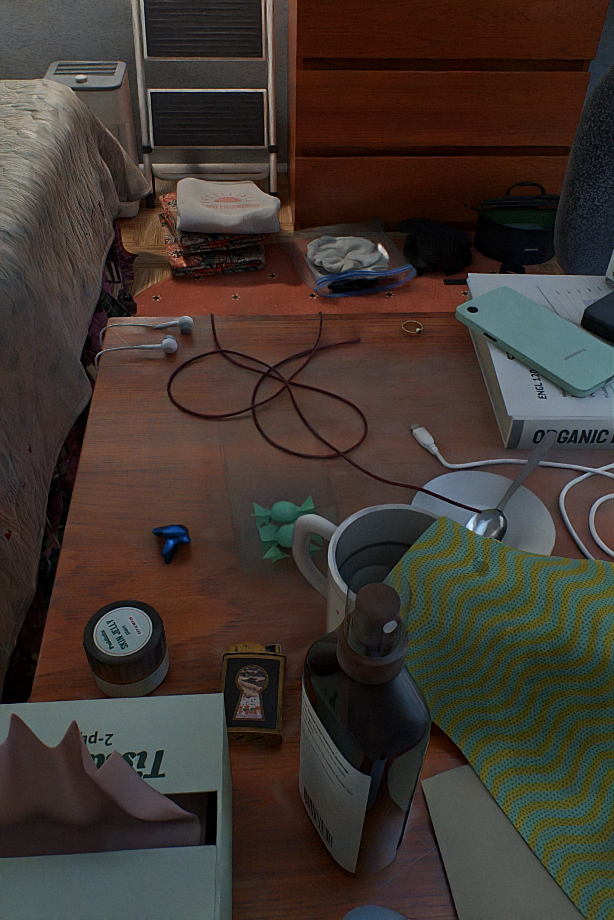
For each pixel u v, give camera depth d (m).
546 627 0.426
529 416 0.631
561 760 0.440
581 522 0.593
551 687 0.436
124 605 0.479
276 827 0.427
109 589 0.537
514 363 0.681
